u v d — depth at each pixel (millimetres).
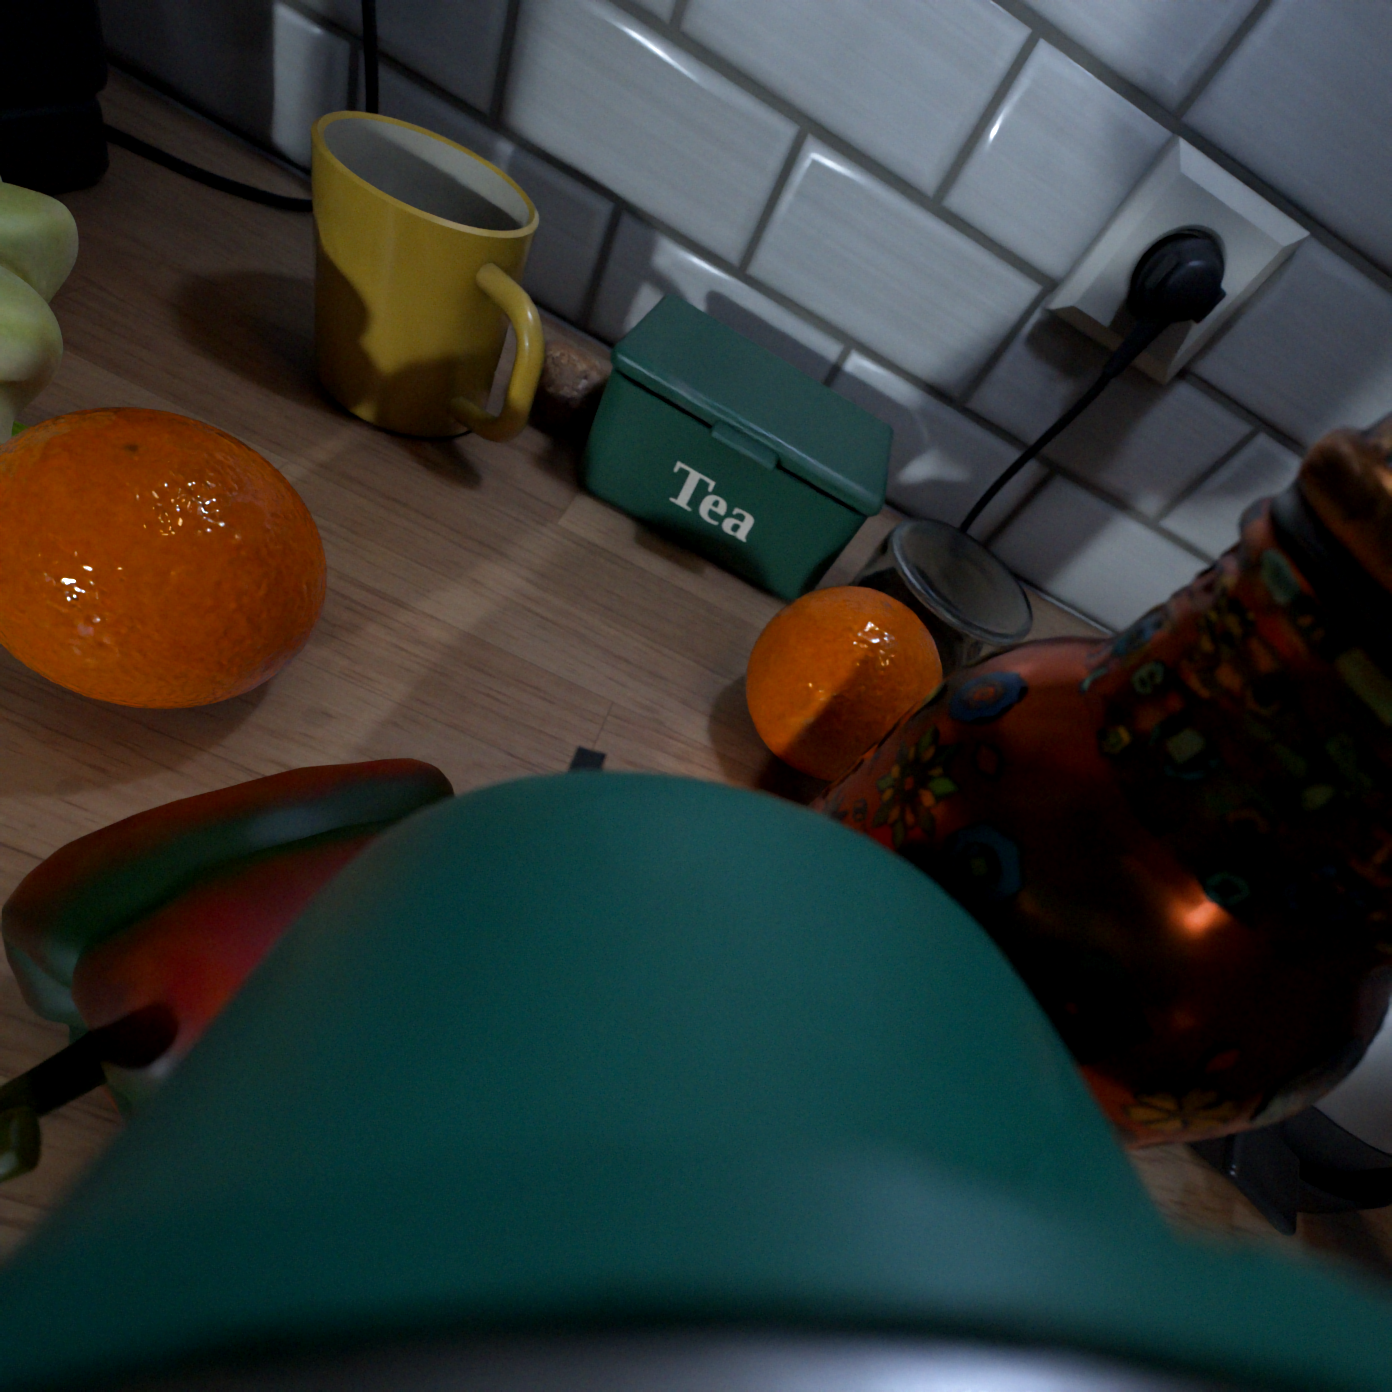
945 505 481
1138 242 351
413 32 364
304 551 191
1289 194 340
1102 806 85
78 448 159
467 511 312
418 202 311
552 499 341
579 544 330
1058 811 86
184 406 279
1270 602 75
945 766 98
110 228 321
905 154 358
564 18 348
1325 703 69
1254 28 306
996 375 420
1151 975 80
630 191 393
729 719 305
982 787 93
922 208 373
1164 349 380
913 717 115
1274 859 75
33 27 275
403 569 277
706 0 334
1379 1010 85
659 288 424
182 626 168
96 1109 154
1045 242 371
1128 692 88
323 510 278
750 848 56
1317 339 377
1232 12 304
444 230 256
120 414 170
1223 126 328
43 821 180
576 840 53
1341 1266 272
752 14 334
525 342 272
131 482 160
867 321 414
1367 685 64
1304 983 79
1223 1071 81
